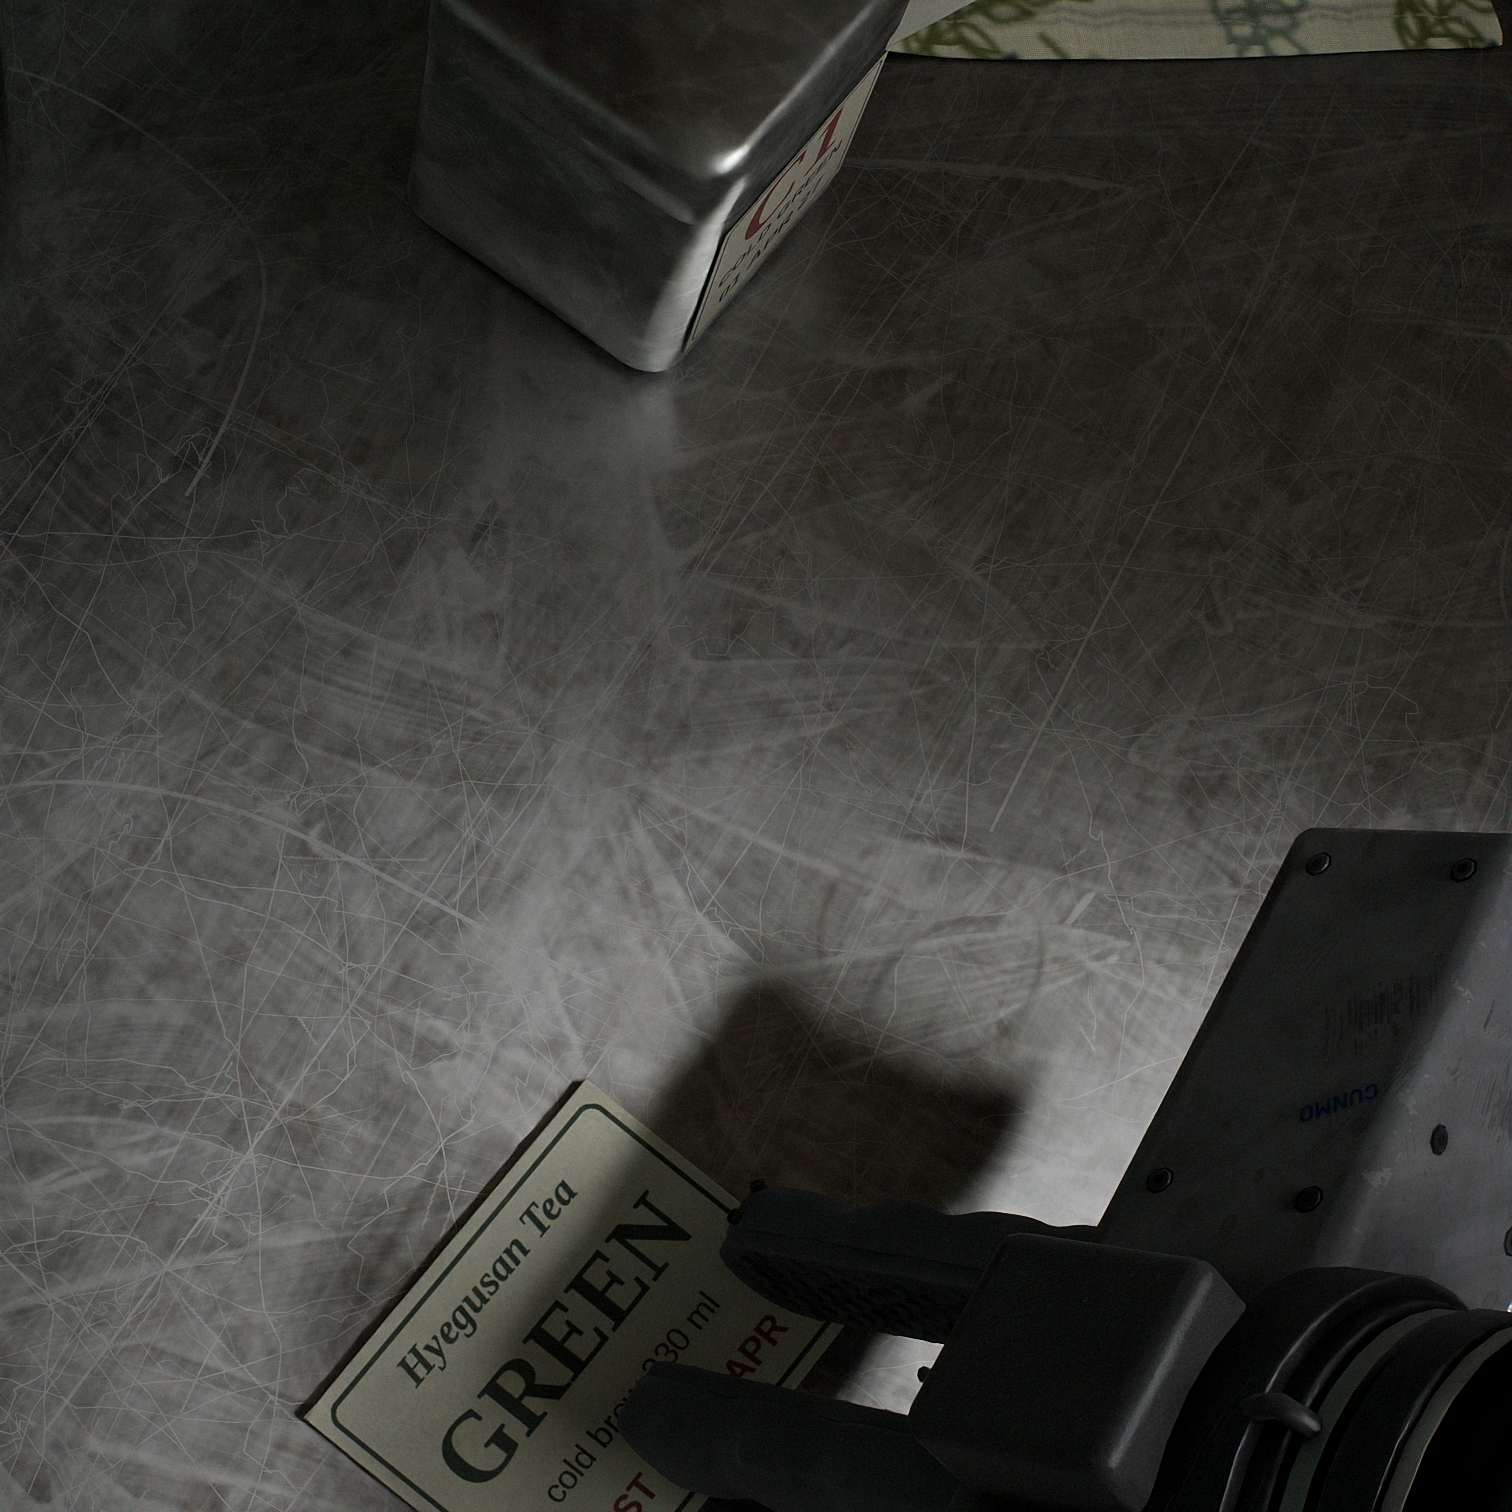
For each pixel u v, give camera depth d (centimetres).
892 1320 47.0
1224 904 54.0
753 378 55.4
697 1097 51.5
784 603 54.3
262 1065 50.5
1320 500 56.6
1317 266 58.1
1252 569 56.0
